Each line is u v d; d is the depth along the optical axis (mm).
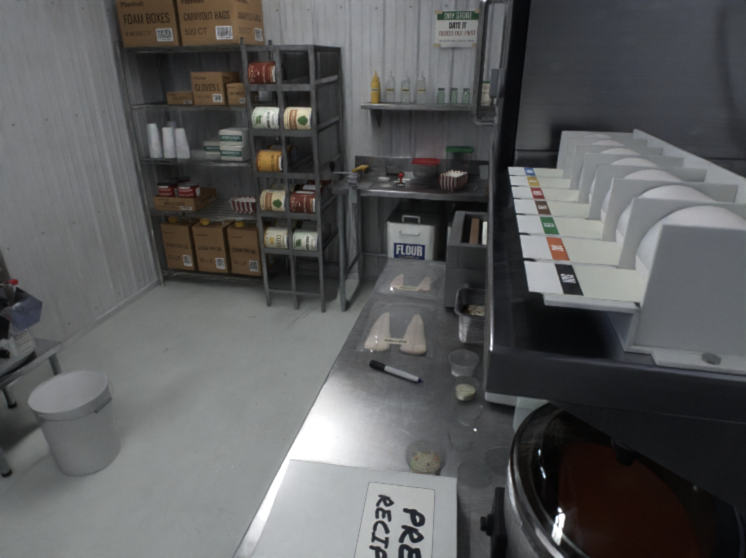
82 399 2168
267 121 2907
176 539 1758
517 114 672
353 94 3337
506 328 314
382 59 3189
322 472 829
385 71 3229
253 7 3041
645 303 276
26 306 1955
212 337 3079
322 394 1097
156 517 1845
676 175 400
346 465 843
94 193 3102
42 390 2027
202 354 2899
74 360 2836
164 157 3406
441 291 1589
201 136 3718
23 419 2355
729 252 254
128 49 3268
